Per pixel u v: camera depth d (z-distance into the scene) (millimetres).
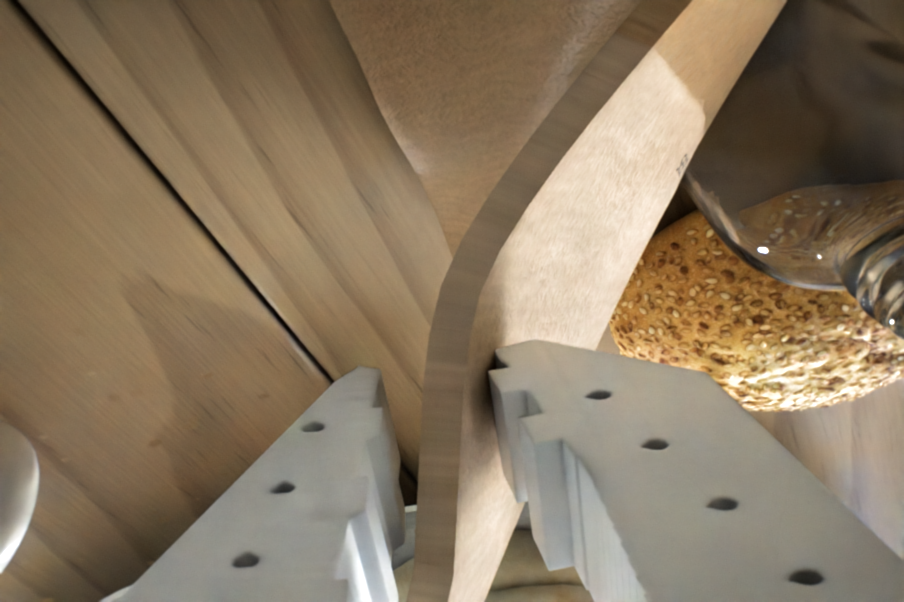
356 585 90
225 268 245
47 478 292
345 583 82
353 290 256
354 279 254
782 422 322
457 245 238
